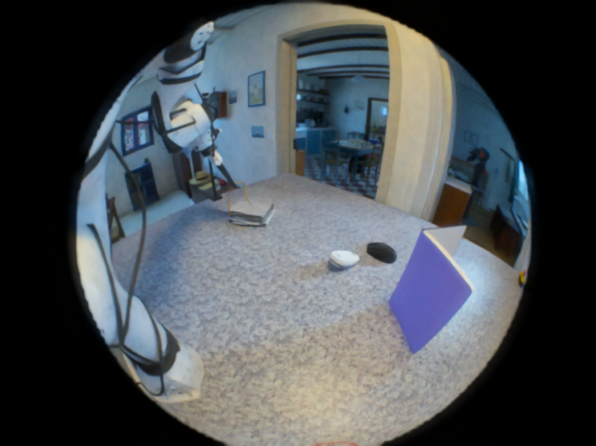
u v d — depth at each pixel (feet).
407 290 1.324
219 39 4.558
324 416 0.804
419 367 1.026
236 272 1.900
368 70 11.369
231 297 1.631
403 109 2.629
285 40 3.299
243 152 6.446
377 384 0.980
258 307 1.564
